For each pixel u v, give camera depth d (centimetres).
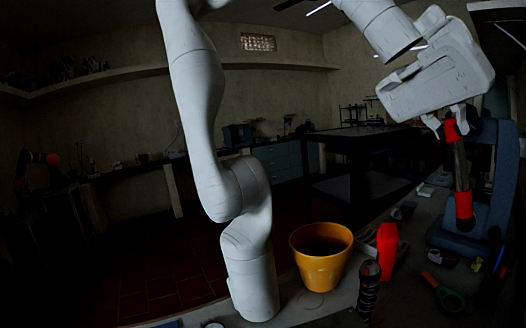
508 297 17.8
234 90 347.1
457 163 21.0
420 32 18.0
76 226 240.5
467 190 20.5
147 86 276.9
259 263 32.9
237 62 300.6
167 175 271.3
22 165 130.5
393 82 25.2
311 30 393.5
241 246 31.9
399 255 44.5
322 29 387.8
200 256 190.0
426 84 20.2
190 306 125.6
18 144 162.9
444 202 67.2
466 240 37.5
